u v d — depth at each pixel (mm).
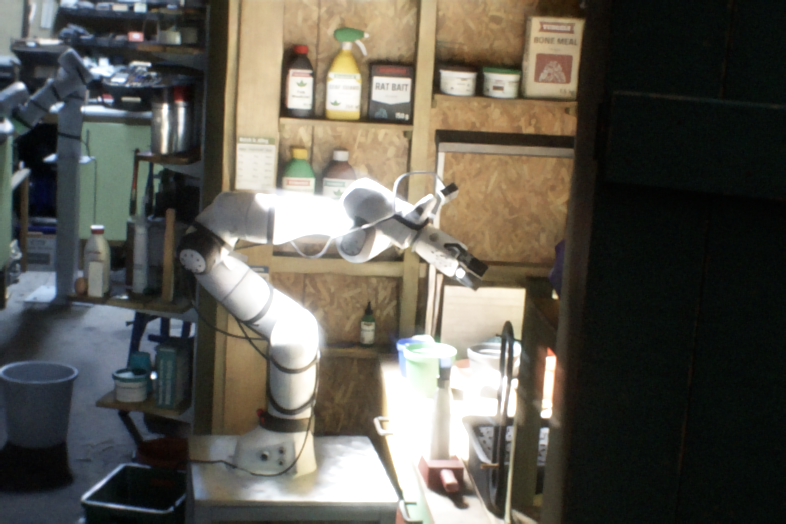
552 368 3662
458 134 3941
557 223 4340
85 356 6893
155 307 4352
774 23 1442
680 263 1513
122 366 6770
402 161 4252
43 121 8484
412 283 4255
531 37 4127
